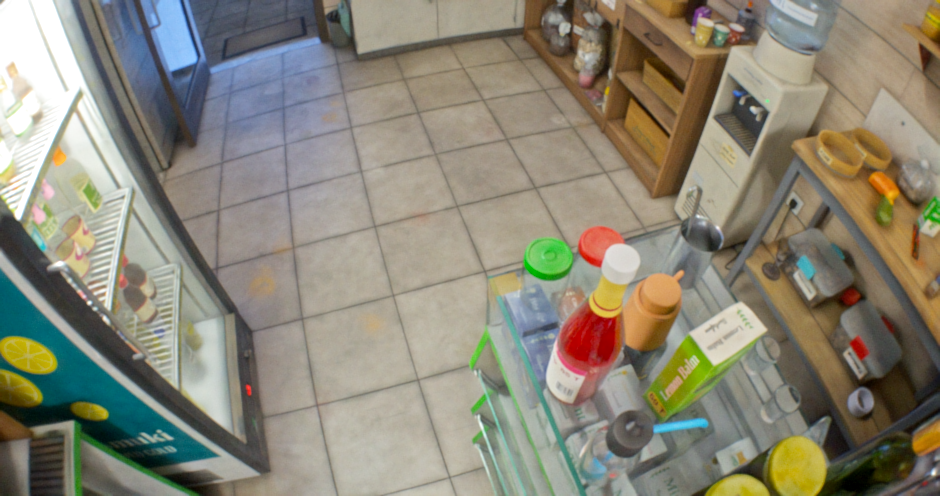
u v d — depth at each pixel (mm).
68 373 781
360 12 2909
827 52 1537
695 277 770
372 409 1755
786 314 1637
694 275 765
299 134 2744
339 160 2594
